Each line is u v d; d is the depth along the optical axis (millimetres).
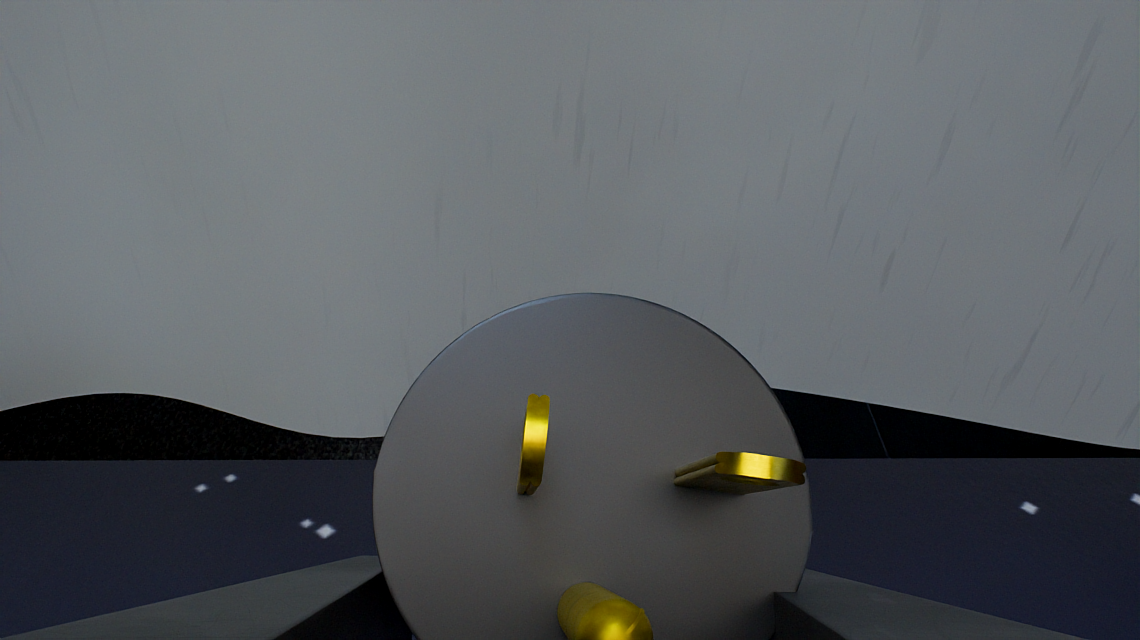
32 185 247
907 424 608
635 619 58
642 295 289
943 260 272
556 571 80
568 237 266
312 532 258
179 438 1343
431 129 229
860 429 687
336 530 259
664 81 243
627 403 83
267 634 59
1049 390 293
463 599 79
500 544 80
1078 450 481
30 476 267
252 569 248
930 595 255
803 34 237
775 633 80
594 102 242
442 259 253
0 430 1334
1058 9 225
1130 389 288
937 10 229
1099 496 285
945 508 278
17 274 262
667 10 231
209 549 252
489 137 236
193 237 251
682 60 240
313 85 217
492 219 252
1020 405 299
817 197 266
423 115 226
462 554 80
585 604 62
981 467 291
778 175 263
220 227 246
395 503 80
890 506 277
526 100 234
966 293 278
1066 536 273
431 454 81
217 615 66
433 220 245
